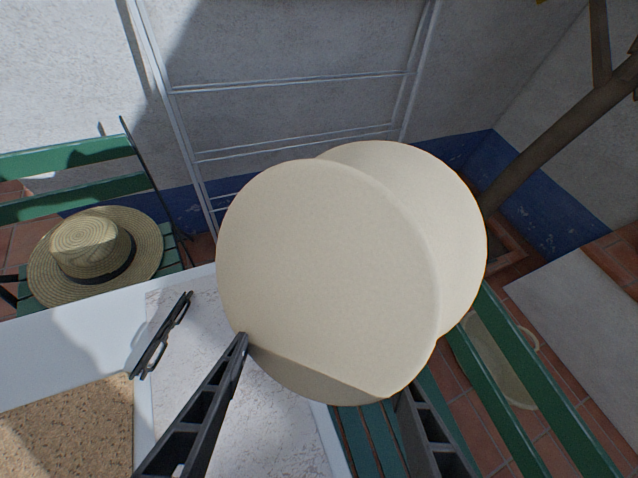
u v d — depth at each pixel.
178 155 0.955
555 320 1.200
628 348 0.985
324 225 0.110
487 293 0.493
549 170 1.428
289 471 0.358
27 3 0.542
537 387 0.436
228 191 1.199
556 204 1.438
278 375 0.133
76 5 0.570
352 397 0.115
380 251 0.100
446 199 0.143
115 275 0.730
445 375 1.124
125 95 0.740
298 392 0.128
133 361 0.408
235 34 0.726
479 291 0.510
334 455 0.375
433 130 1.435
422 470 0.090
